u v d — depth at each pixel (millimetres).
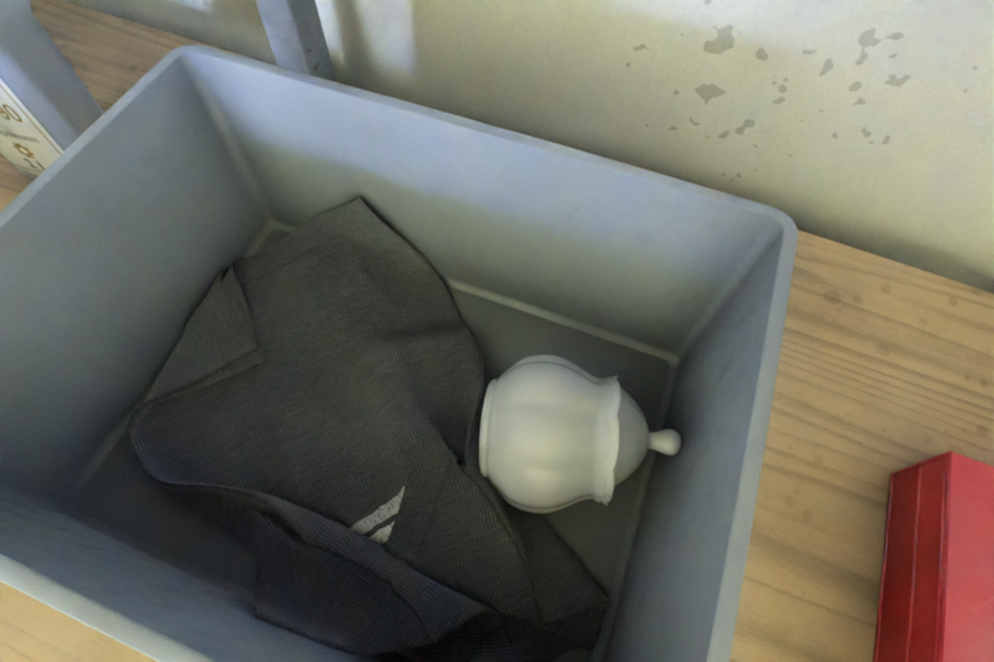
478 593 345
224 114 398
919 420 424
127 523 376
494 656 331
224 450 397
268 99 368
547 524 376
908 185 501
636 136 579
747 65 472
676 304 389
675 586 260
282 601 342
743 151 542
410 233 437
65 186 312
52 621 351
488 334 450
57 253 320
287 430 405
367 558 348
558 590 349
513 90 594
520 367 338
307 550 350
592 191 331
